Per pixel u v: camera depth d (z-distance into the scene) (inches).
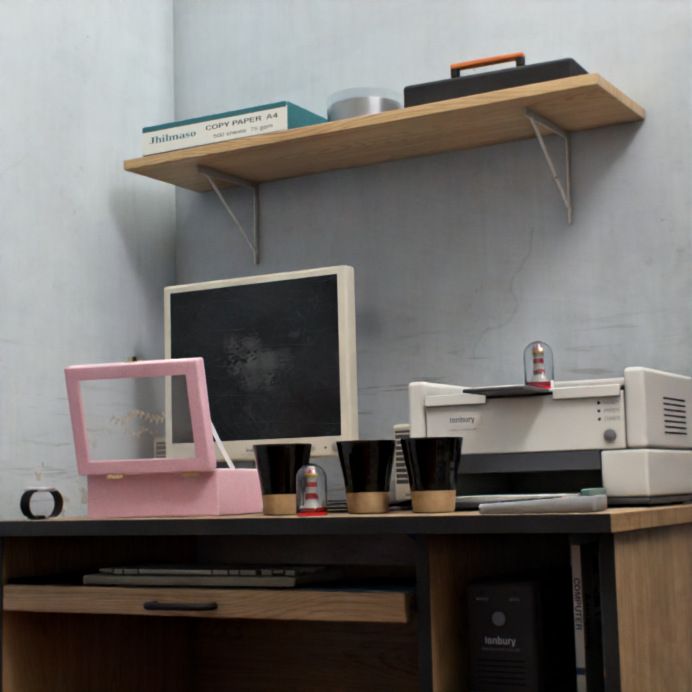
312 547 91.71
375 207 91.32
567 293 83.74
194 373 74.39
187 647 93.61
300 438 84.40
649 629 63.51
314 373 84.24
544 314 84.42
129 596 73.09
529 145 85.87
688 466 75.42
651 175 81.59
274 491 72.57
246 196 96.90
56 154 88.99
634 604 61.83
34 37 87.98
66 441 87.69
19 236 85.31
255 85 97.28
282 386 85.38
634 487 69.06
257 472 81.32
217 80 99.09
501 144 86.88
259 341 86.56
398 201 90.44
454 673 66.11
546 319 84.32
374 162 90.98
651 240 81.26
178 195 100.09
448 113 79.40
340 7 94.07
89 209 91.50
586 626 64.90
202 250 98.54
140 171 91.79
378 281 90.74
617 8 83.57
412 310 89.23
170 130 89.44
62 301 88.39
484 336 86.40
